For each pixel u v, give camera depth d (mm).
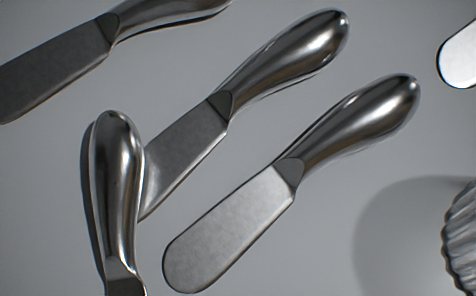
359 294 363
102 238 352
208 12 381
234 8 393
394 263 366
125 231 352
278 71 367
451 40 386
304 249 368
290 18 392
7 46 389
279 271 365
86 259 366
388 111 360
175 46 389
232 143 379
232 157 377
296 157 362
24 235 369
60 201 372
